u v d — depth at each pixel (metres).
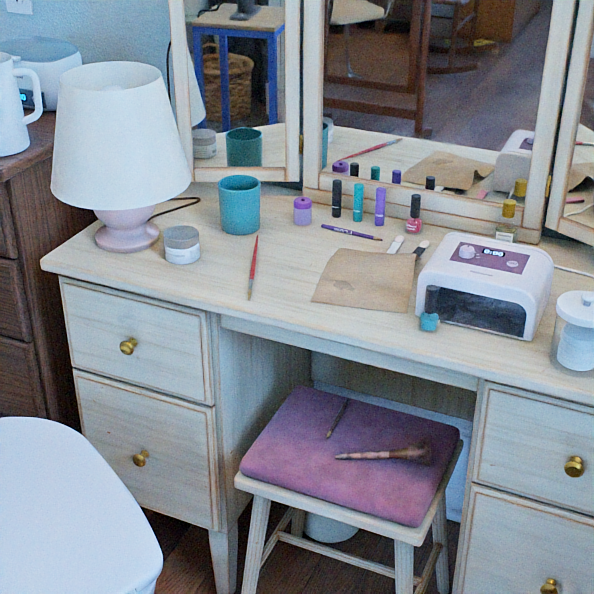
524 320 1.414
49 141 1.643
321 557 1.998
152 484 1.773
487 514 1.461
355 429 1.675
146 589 1.312
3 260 1.652
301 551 2.010
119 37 1.899
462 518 1.513
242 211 1.649
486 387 1.350
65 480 1.469
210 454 1.667
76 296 1.613
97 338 1.641
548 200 1.684
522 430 1.357
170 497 1.769
